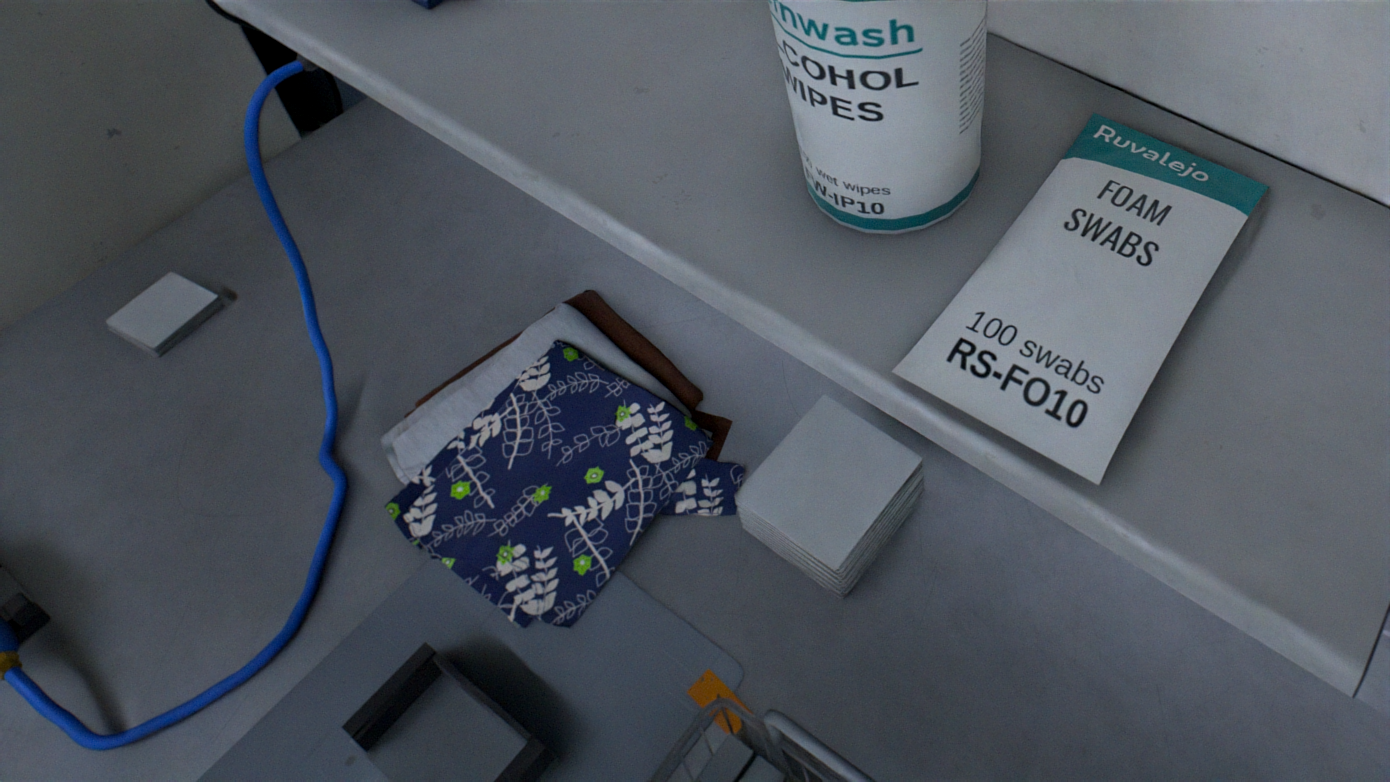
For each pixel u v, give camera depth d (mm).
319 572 974
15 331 1147
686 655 940
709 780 850
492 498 1017
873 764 888
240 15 764
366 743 870
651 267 623
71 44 1184
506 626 952
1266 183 661
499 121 677
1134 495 517
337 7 748
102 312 1167
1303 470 529
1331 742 911
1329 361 573
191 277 1202
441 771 866
